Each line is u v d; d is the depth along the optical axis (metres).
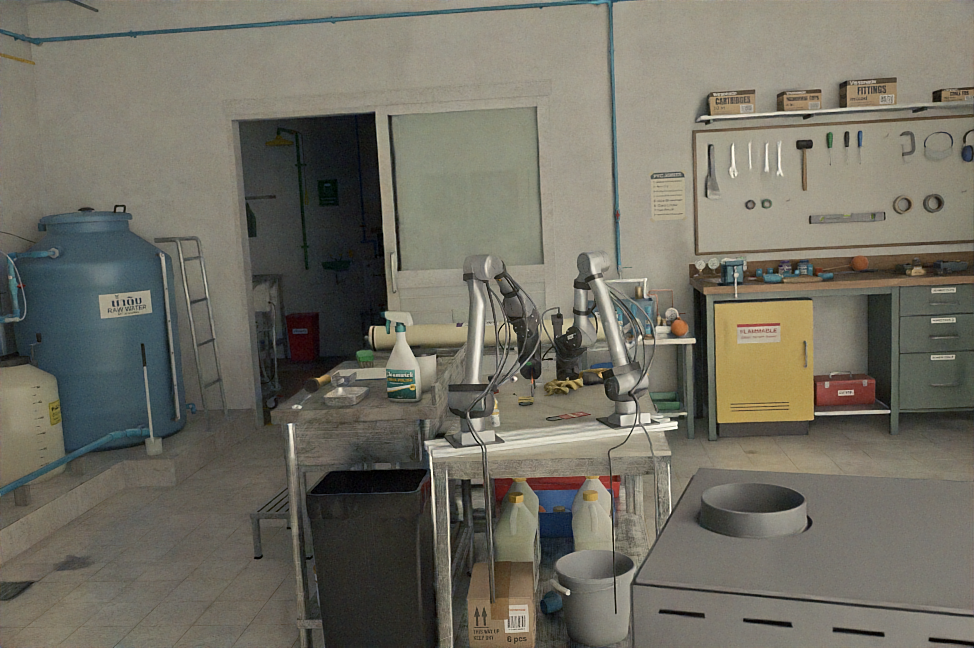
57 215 5.416
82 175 6.267
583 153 5.972
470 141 6.022
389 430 2.810
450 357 3.604
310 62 6.040
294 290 9.531
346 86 6.041
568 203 6.021
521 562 2.754
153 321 5.474
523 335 2.727
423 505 2.569
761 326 5.395
